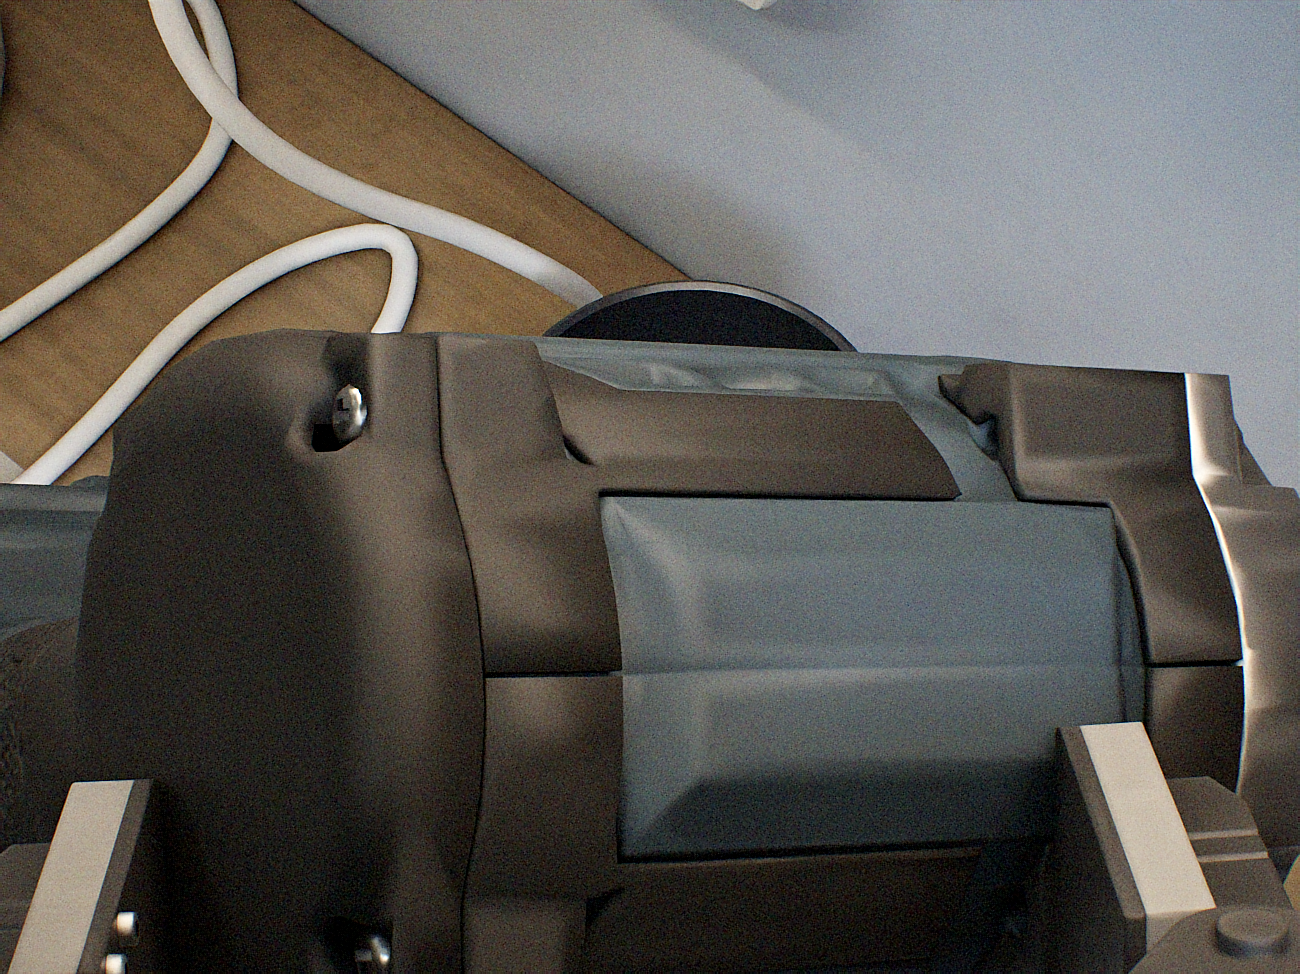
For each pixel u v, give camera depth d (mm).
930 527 263
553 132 779
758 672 250
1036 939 270
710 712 247
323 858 240
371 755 236
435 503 242
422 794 237
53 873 246
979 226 676
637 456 255
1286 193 596
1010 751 261
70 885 243
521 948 244
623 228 785
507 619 241
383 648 237
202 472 260
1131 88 609
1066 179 643
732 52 701
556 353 267
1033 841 271
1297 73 572
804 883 257
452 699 238
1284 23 566
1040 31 618
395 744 236
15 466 740
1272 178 596
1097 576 268
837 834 257
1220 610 278
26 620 393
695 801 247
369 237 770
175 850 263
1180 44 591
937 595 260
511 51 769
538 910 245
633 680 248
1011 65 632
